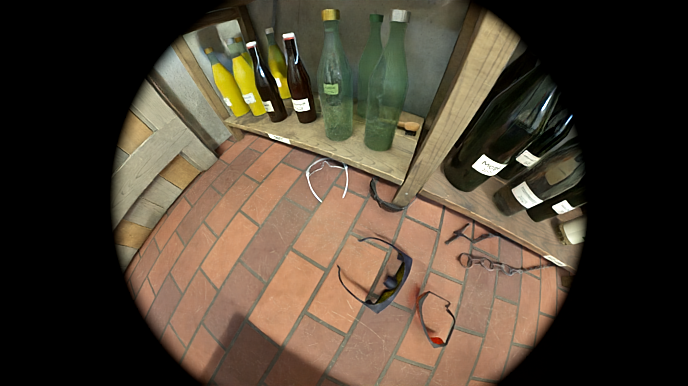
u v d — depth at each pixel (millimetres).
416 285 330
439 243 382
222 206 446
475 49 85
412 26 247
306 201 454
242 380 196
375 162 347
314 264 362
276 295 320
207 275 328
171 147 350
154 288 277
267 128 436
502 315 259
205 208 442
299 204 449
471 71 104
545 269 298
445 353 236
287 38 219
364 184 483
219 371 197
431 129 202
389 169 336
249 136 643
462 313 282
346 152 364
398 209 391
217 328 258
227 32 349
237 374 202
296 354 248
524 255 336
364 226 413
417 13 214
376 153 362
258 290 323
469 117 146
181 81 323
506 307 268
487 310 275
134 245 309
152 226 376
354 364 240
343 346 263
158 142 301
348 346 263
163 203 403
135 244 313
